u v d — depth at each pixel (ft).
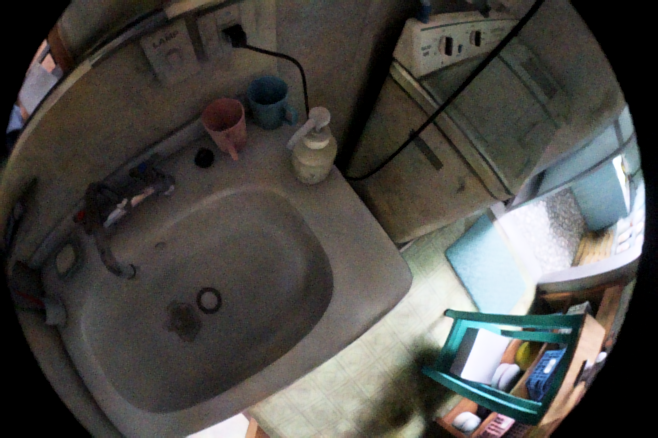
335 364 3.446
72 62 0.337
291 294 1.758
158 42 0.764
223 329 1.642
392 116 2.062
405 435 3.106
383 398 3.323
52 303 0.936
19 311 0.515
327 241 1.414
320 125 1.044
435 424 3.189
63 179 0.924
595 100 1.611
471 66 1.744
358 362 3.484
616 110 1.221
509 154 1.496
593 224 4.578
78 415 0.488
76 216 1.018
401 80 1.712
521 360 3.472
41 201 0.846
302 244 1.703
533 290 4.115
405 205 2.694
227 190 1.439
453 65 1.766
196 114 1.354
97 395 0.899
